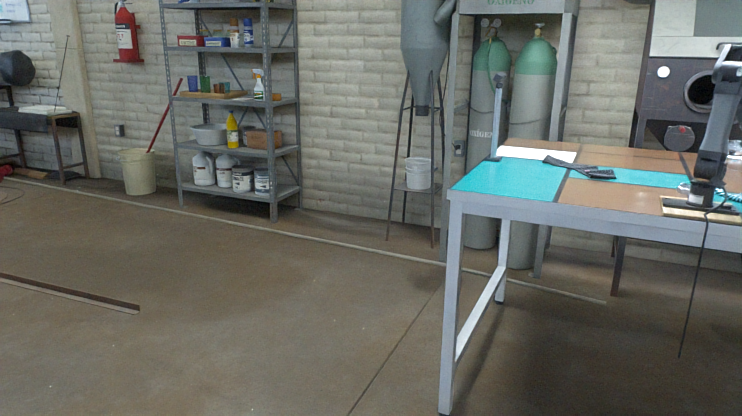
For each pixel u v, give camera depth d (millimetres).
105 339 2488
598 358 2380
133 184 4678
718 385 2203
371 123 3967
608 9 3161
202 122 4593
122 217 4142
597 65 3267
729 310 2815
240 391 2135
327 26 3894
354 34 3833
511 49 3437
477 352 2416
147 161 4672
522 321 2684
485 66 3232
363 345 2462
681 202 1548
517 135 3054
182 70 4526
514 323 2665
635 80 3204
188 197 4668
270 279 3117
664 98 2594
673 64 2541
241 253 3483
